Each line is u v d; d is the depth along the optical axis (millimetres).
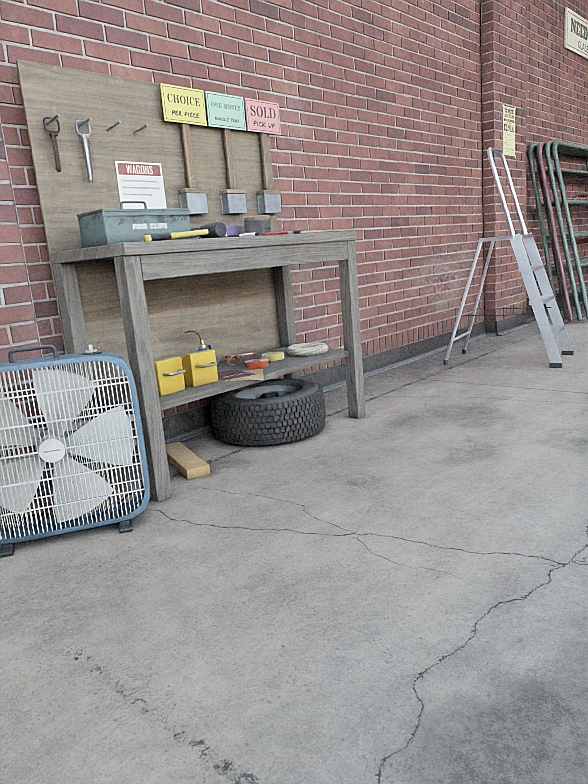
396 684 1108
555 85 5615
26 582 1595
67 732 1061
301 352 2743
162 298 2557
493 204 4718
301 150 3208
